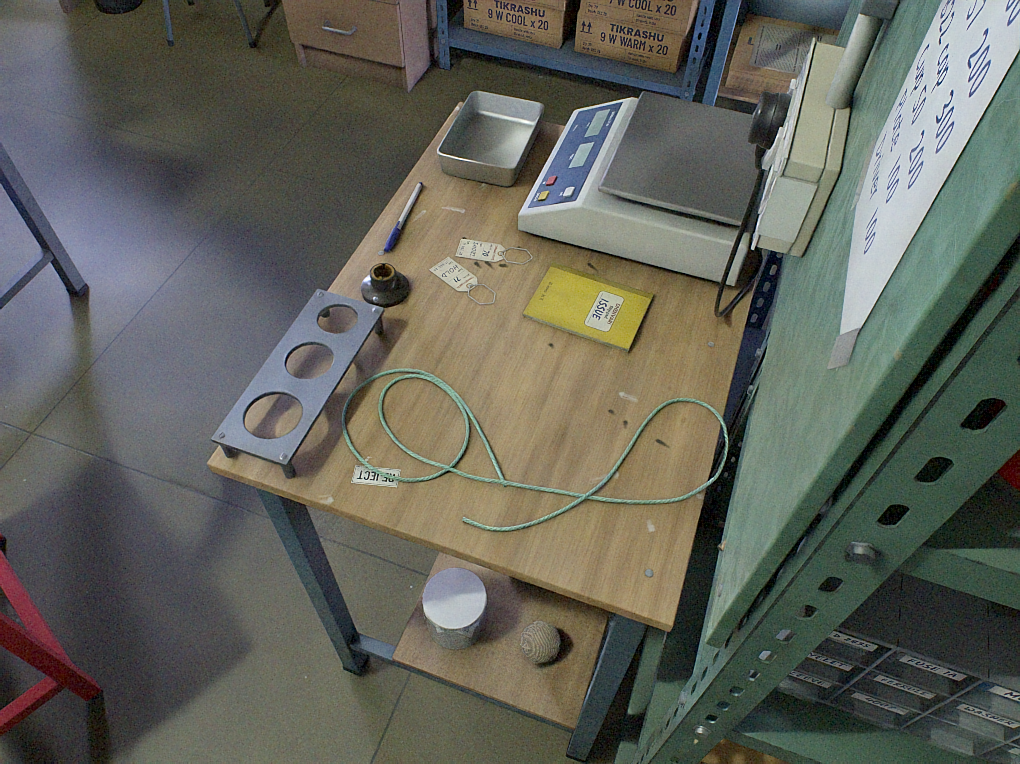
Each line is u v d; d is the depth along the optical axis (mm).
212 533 1660
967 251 249
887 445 324
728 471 1090
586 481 839
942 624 557
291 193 2327
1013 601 374
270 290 2088
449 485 833
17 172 1770
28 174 2353
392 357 936
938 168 306
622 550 792
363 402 895
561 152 1103
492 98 1207
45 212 2253
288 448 814
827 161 586
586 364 936
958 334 280
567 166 1068
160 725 1429
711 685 583
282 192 2329
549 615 1385
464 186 1130
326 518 1687
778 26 2499
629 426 884
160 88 2637
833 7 2538
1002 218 236
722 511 1133
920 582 576
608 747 1423
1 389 1874
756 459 570
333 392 864
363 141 2486
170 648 1513
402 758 1404
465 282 1012
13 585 1443
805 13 2581
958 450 304
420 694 1472
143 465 1756
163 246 2180
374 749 1412
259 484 835
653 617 751
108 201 2288
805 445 407
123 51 2768
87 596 1571
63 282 2031
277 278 2115
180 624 1541
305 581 1144
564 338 960
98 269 2121
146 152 2429
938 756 644
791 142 601
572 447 865
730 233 960
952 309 267
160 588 1585
